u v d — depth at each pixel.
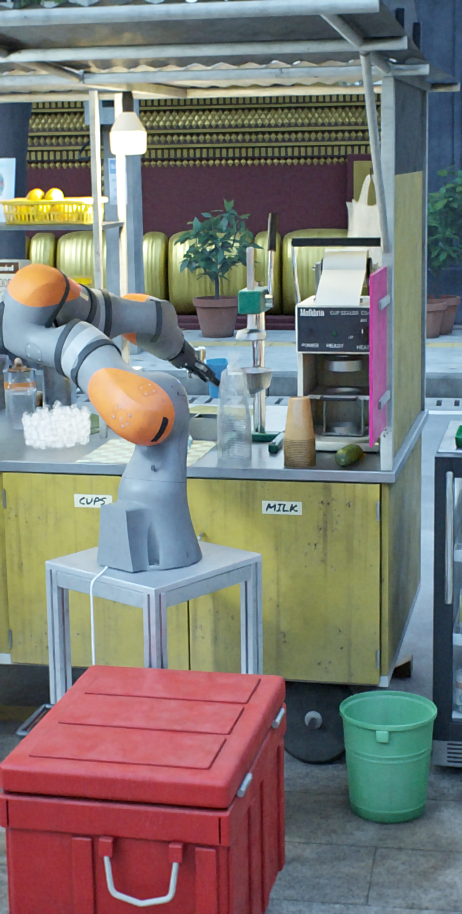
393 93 3.818
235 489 4.086
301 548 4.075
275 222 4.328
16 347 3.745
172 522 3.617
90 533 4.201
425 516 7.140
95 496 4.178
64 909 2.958
